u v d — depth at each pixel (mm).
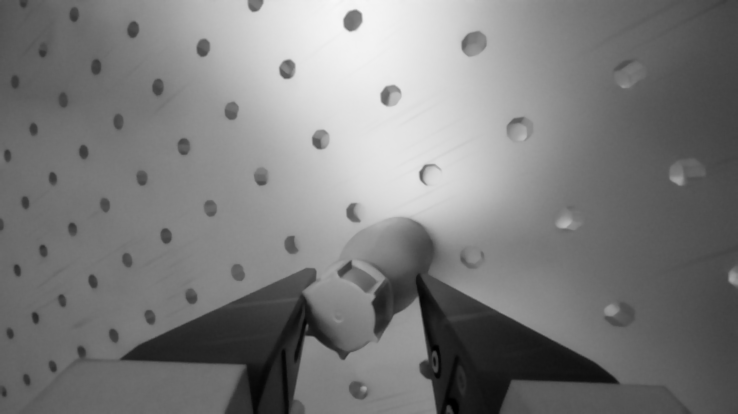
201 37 198
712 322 126
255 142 190
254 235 195
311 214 181
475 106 149
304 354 189
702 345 127
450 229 156
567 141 138
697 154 124
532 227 144
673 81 125
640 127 129
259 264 195
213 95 198
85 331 255
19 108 264
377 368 174
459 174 153
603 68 132
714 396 127
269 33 182
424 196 159
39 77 252
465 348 58
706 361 127
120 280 237
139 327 234
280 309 70
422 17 154
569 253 140
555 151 140
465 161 152
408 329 167
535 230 144
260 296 77
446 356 67
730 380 125
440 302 80
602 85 132
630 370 136
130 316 237
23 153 266
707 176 123
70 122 244
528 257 146
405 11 156
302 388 191
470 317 72
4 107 270
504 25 143
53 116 250
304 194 182
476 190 151
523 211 145
